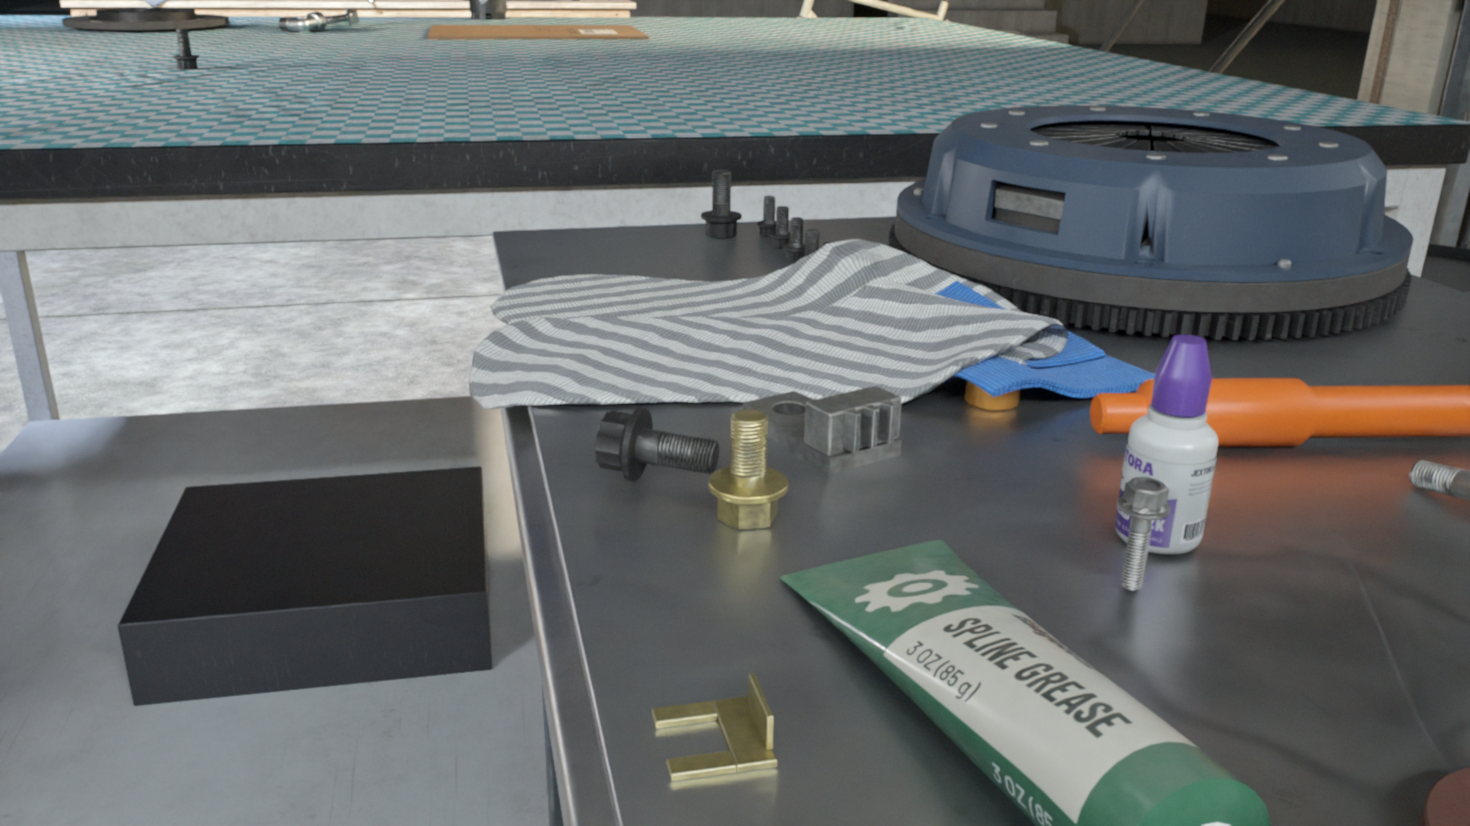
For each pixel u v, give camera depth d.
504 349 0.520
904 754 0.272
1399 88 1.770
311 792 1.198
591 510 0.384
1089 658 0.309
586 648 0.310
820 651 0.310
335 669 1.357
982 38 1.769
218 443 1.999
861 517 0.382
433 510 1.548
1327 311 0.551
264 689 1.348
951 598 0.302
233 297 3.583
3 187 0.795
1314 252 0.557
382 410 2.146
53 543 1.668
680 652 0.309
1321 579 0.349
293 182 0.831
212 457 1.946
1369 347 0.551
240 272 3.841
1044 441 0.442
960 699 0.261
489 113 0.971
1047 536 0.372
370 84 1.137
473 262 4.001
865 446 0.419
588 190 0.885
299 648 1.338
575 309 0.575
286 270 3.872
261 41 1.538
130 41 1.510
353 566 1.410
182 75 1.181
